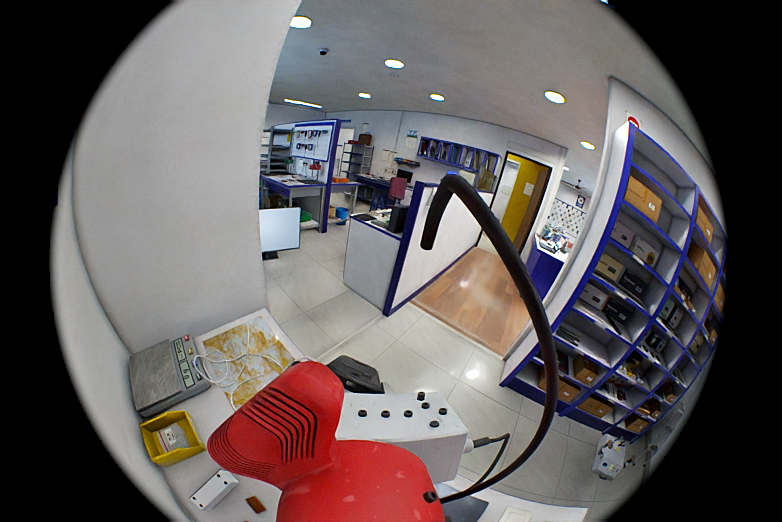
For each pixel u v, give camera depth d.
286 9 0.224
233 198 0.478
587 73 0.577
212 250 0.481
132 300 0.268
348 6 0.703
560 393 1.040
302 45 1.325
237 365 0.442
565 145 2.403
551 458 0.703
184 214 0.368
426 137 3.849
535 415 1.079
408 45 1.298
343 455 0.061
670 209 0.395
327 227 3.470
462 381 1.377
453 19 0.736
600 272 0.915
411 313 1.996
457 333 1.853
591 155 2.063
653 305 0.540
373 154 5.105
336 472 0.050
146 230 0.279
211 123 0.319
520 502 0.189
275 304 1.685
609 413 0.771
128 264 0.245
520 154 3.107
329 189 2.916
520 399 1.229
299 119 5.119
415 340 1.693
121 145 0.122
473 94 2.168
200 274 0.469
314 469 0.051
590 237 0.899
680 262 0.315
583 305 0.962
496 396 1.262
